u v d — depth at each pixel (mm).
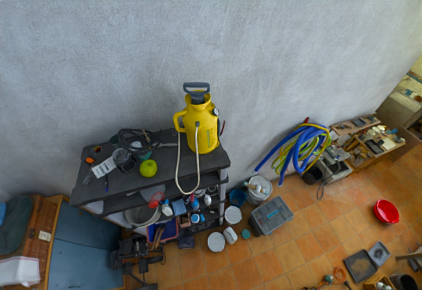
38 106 738
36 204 1011
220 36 809
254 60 977
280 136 1771
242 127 1429
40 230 983
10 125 742
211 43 816
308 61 1115
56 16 524
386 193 2629
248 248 2129
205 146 919
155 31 690
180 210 1368
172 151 987
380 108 2930
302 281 1868
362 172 2920
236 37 835
